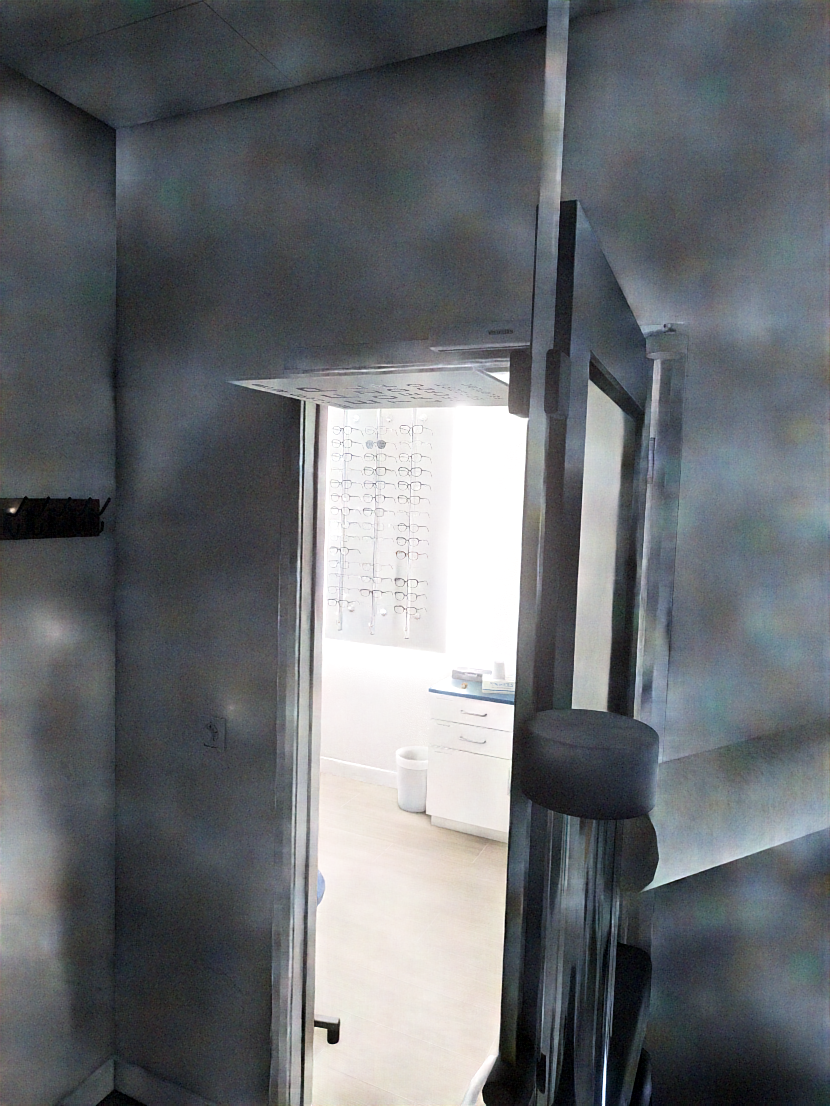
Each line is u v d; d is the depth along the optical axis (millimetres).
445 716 3811
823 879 1345
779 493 1340
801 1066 1379
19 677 1800
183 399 1913
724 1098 1440
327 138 1691
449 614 4192
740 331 1352
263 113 1761
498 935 2970
